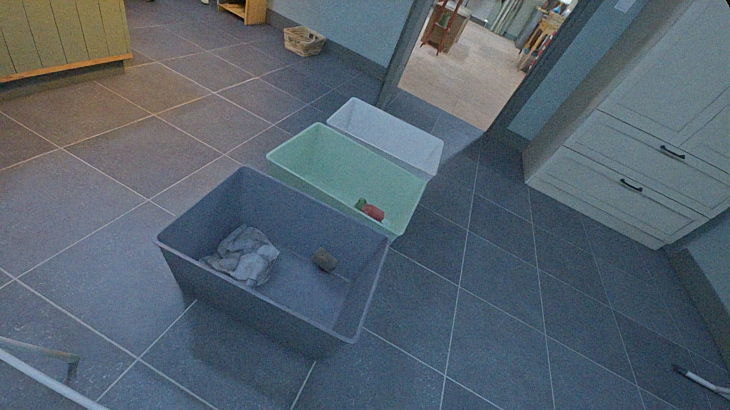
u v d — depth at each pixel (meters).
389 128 1.686
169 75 1.706
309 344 0.813
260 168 1.410
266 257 1.043
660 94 1.674
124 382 0.724
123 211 1.033
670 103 1.679
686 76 1.596
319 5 2.611
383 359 0.967
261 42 2.480
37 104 1.242
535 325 1.279
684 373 1.341
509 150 2.583
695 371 1.399
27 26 1.124
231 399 0.767
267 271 1.017
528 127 2.517
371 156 1.327
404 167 1.382
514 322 1.253
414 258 1.325
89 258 0.893
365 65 2.723
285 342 0.875
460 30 4.517
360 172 1.382
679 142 1.750
